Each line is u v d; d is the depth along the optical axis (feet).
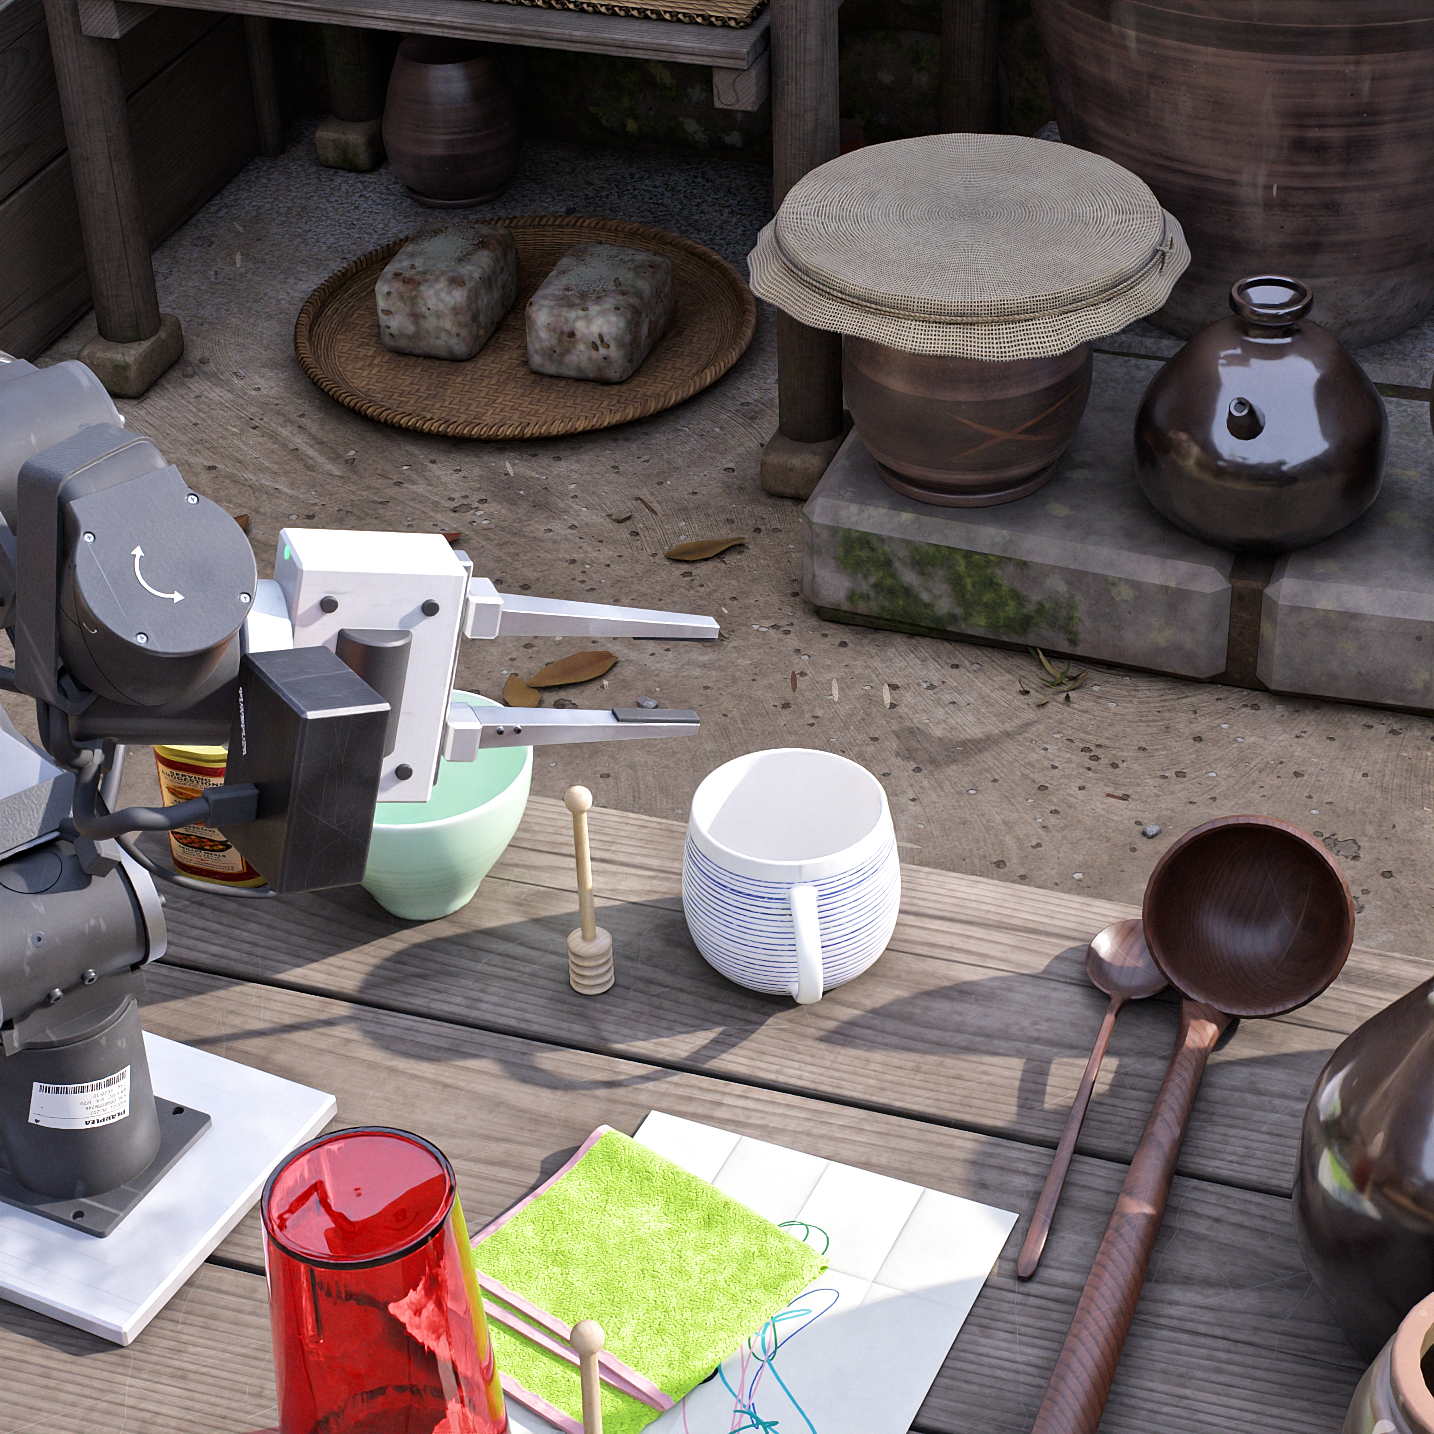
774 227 8.566
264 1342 4.029
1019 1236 4.147
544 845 4.895
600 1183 4.208
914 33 11.062
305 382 10.307
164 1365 4.002
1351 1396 3.898
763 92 8.932
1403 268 9.196
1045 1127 4.320
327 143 11.616
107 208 9.948
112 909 4.008
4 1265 4.111
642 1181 4.201
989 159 9.050
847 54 11.168
